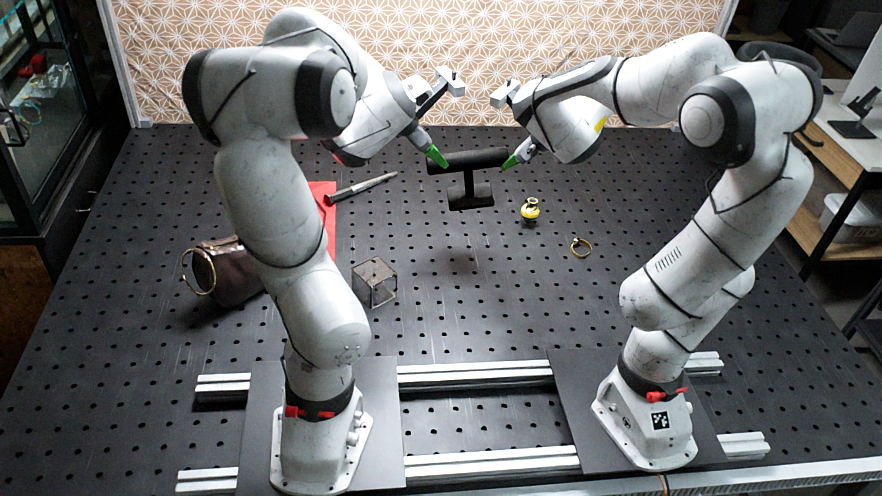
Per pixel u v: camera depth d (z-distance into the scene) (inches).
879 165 86.54
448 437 48.24
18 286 68.70
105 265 58.97
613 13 75.84
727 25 77.41
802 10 187.98
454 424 49.16
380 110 43.35
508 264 63.80
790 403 53.37
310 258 32.20
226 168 28.42
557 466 45.50
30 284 68.73
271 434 45.14
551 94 42.79
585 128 45.46
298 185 30.26
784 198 32.12
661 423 44.90
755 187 32.47
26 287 68.94
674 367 43.60
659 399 44.23
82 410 47.28
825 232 96.17
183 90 29.67
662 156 82.29
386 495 44.32
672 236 69.56
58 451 44.63
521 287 61.43
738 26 190.61
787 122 32.04
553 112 44.78
